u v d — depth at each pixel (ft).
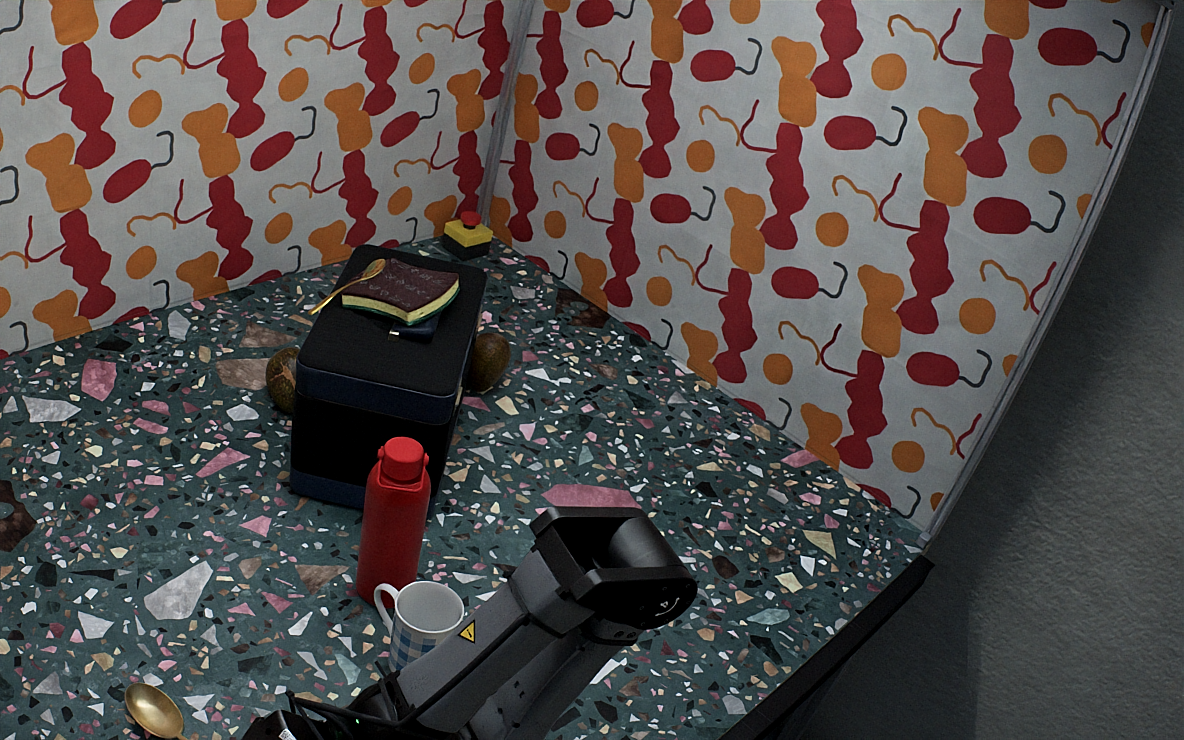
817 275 5.106
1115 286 4.478
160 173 4.713
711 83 5.202
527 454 4.906
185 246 5.085
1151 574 4.655
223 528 4.023
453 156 6.240
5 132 3.888
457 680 2.452
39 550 3.617
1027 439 5.057
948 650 5.749
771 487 5.116
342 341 4.044
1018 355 4.377
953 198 4.454
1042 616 5.220
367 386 3.921
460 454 4.792
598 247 6.108
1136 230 4.315
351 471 4.172
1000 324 4.464
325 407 3.993
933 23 4.244
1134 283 4.397
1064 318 4.731
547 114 6.079
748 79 5.038
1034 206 4.178
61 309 4.664
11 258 4.269
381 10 5.171
